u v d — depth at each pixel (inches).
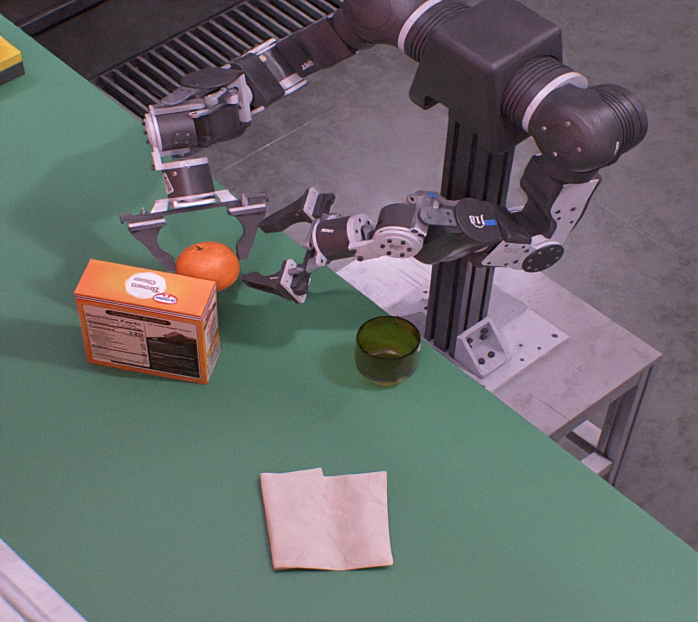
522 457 92.54
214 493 90.86
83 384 94.70
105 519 89.83
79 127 105.67
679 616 87.25
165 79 150.79
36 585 42.91
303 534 88.89
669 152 146.76
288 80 96.95
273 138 146.78
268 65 96.68
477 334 110.07
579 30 155.05
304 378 95.23
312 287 98.90
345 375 95.40
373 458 92.31
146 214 91.77
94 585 87.60
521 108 87.24
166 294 89.75
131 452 92.23
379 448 92.69
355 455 92.40
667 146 147.16
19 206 101.95
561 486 91.54
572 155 86.22
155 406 93.96
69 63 151.40
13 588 43.12
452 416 93.97
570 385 110.70
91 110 106.51
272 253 100.28
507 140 90.01
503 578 88.30
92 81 150.38
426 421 93.75
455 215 87.87
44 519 89.76
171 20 154.75
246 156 145.54
